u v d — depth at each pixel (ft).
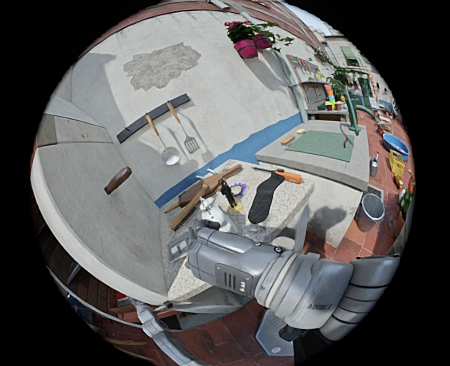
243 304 2.004
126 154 1.859
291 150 2.435
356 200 1.147
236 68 2.175
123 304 0.868
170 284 0.885
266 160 2.920
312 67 3.430
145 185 2.226
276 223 1.024
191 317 1.912
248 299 2.046
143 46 0.935
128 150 1.857
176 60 1.545
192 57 1.649
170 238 1.495
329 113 2.975
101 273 0.418
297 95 3.061
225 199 1.687
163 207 2.410
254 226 1.118
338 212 1.646
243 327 1.471
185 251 1.192
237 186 1.789
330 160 1.574
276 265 0.243
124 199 1.278
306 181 1.222
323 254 2.119
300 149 2.285
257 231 1.056
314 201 2.208
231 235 0.374
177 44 1.305
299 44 2.475
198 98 2.144
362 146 1.239
